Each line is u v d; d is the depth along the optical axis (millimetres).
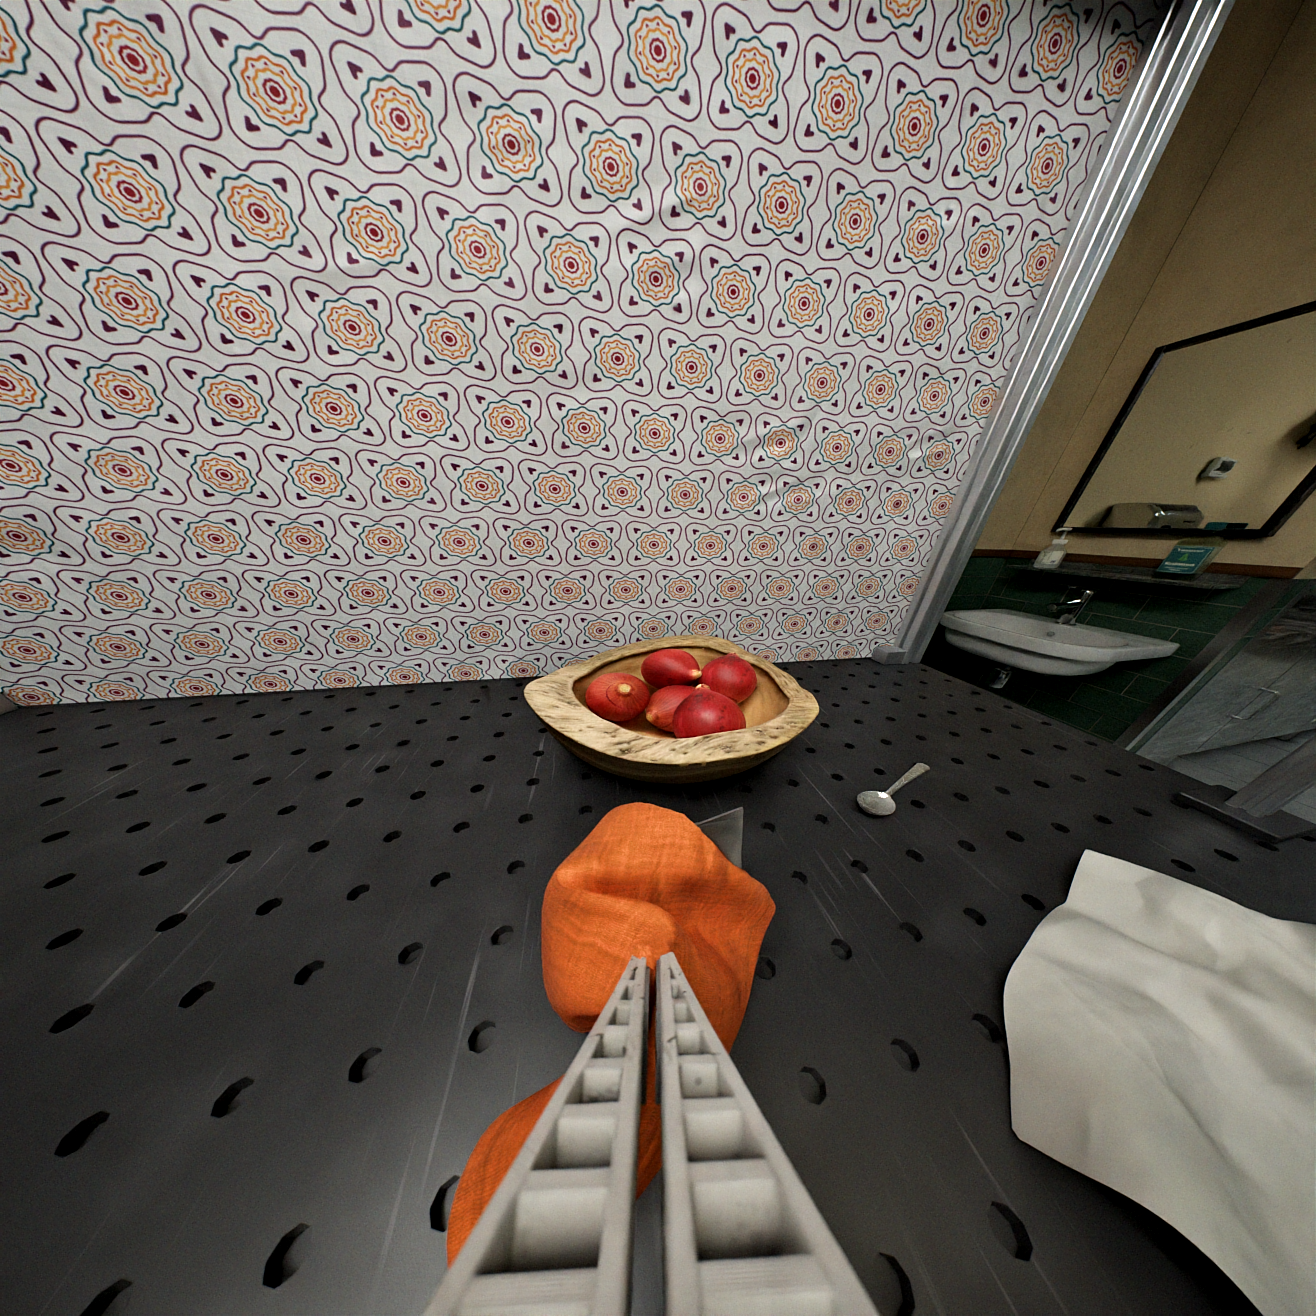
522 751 404
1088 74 357
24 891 243
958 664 1672
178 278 313
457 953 215
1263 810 319
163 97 268
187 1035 178
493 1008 191
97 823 297
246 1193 137
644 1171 99
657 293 378
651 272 369
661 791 349
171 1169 142
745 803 337
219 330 333
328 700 505
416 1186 140
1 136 264
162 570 419
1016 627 1333
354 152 297
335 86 280
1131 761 414
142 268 306
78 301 309
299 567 445
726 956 161
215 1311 117
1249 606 930
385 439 397
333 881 255
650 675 434
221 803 321
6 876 253
